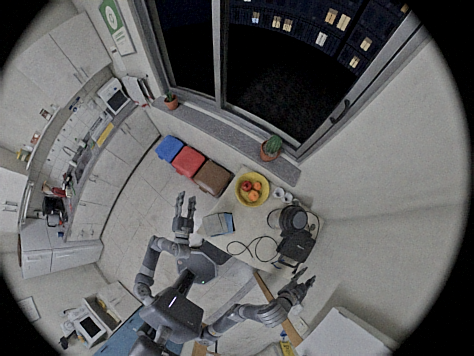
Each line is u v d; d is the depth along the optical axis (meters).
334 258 0.459
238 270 1.305
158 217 1.504
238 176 0.926
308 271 0.592
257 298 1.119
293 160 0.593
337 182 0.437
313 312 0.249
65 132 0.513
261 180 0.887
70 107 0.450
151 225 1.460
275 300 0.193
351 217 0.511
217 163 1.325
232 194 0.886
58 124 0.382
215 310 1.031
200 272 1.079
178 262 1.098
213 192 1.149
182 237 0.441
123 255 1.235
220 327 0.244
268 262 0.724
